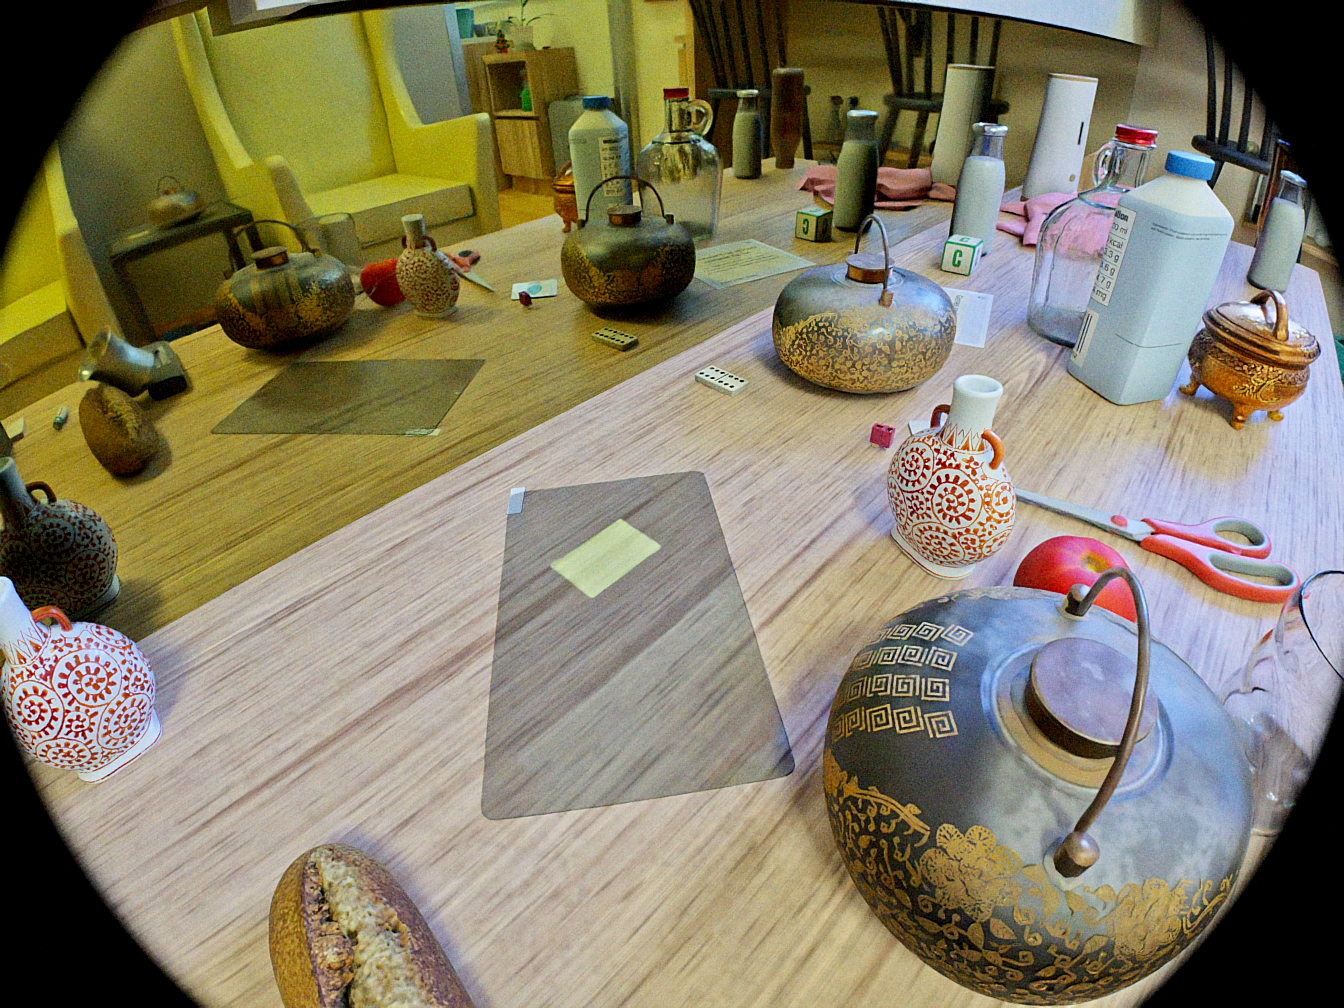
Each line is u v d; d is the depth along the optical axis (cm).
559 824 25.7
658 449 48.0
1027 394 52.2
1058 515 39.6
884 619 33.7
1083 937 14.6
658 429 50.3
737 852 24.4
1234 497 39.9
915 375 48.9
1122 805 16.4
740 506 42.0
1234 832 15.6
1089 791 16.9
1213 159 123.0
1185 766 17.0
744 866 24.0
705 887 23.4
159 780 27.0
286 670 32.5
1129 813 16.2
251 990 19.8
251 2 22.9
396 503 44.1
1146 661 14.9
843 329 47.5
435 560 39.2
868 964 20.7
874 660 22.8
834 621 33.8
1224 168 163.2
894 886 17.8
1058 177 98.2
